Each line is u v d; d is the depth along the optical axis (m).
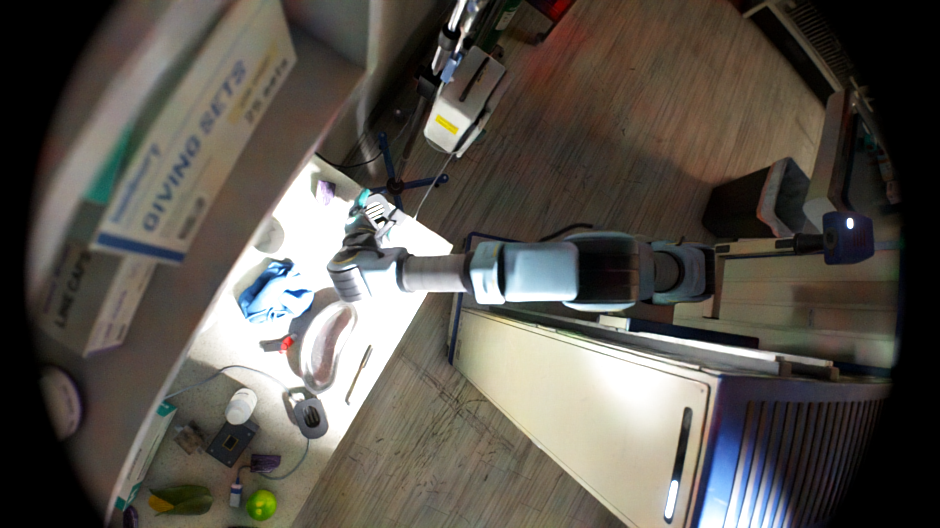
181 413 0.746
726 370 0.487
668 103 2.223
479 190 1.893
